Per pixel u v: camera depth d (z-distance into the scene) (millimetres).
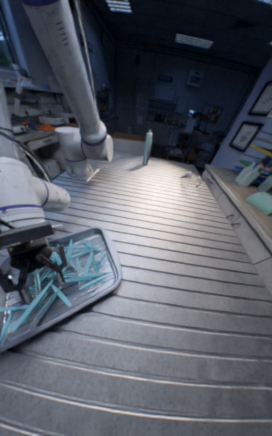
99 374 240
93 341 277
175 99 4527
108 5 2161
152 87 4339
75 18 1856
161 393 232
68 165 755
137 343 287
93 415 200
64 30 255
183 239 552
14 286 223
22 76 1033
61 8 224
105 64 3317
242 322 345
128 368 253
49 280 355
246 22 2025
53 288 320
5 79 1102
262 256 546
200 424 206
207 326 329
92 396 217
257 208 680
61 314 293
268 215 650
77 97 401
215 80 3992
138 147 2229
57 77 346
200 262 477
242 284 444
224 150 1789
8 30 1114
